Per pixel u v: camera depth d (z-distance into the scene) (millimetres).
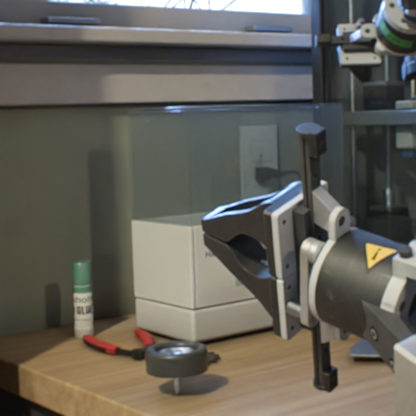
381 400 902
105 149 1318
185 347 960
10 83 1209
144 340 1136
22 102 1221
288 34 1444
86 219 1306
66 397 997
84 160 1299
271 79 1472
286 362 1051
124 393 952
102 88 1291
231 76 1424
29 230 1254
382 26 986
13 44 1226
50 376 1025
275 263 554
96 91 1286
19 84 1217
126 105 1334
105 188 1321
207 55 1415
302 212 542
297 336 1172
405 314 514
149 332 1219
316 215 542
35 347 1157
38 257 1264
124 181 1339
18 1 1271
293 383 968
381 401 899
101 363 1072
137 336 1183
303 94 1514
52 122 1266
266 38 1417
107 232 1327
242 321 1169
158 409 896
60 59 1268
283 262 553
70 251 1293
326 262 532
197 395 937
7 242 1236
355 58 1032
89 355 1110
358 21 1032
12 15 1266
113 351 1102
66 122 1279
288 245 552
